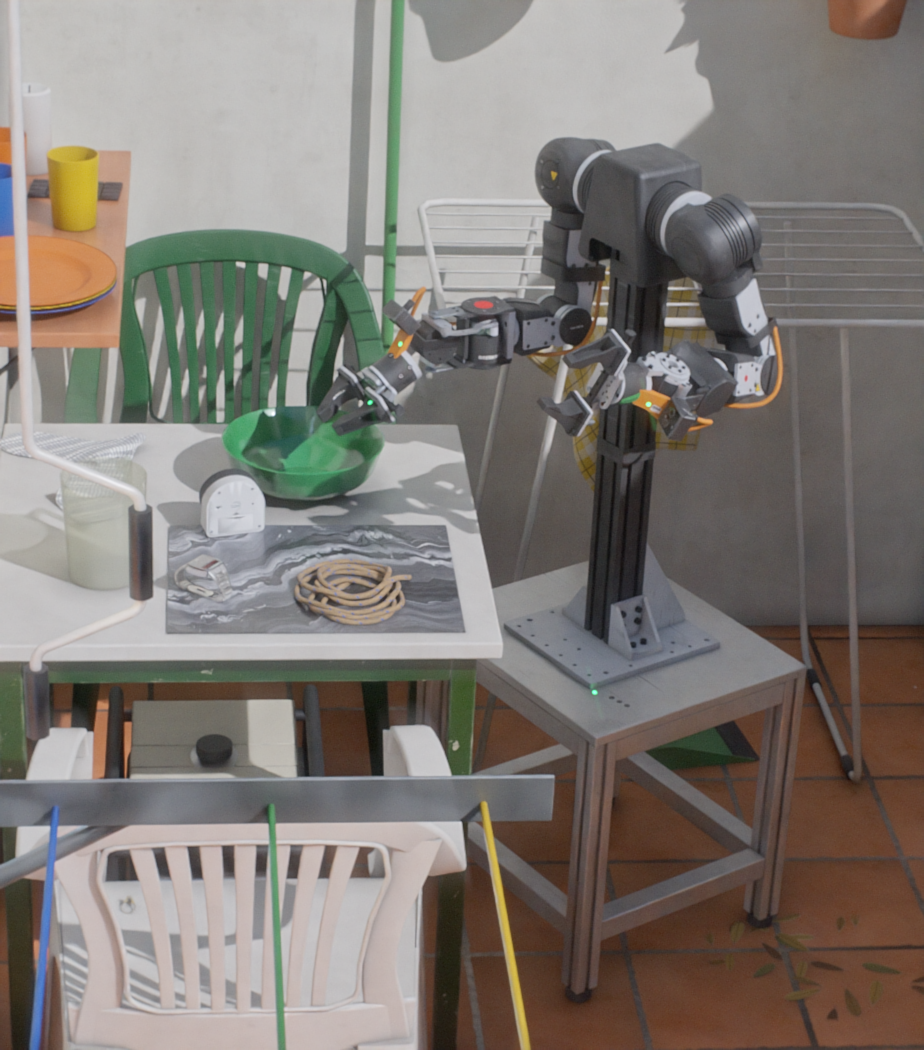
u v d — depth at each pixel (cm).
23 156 250.3
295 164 461.0
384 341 470.9
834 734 473.0
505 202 455.0
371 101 457.0
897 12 440.5
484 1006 400.5
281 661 354.6
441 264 471.9
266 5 447.8
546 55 456.0
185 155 458.6
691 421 352.1
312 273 459.6
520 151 463.5
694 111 462.9
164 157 458.4
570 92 459.4
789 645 505.0
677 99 461.6
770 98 463.0
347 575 367.4
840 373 488.4
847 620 512.7
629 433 386.9
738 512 499.8
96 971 312.9
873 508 501.9
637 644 401.2
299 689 482.4
